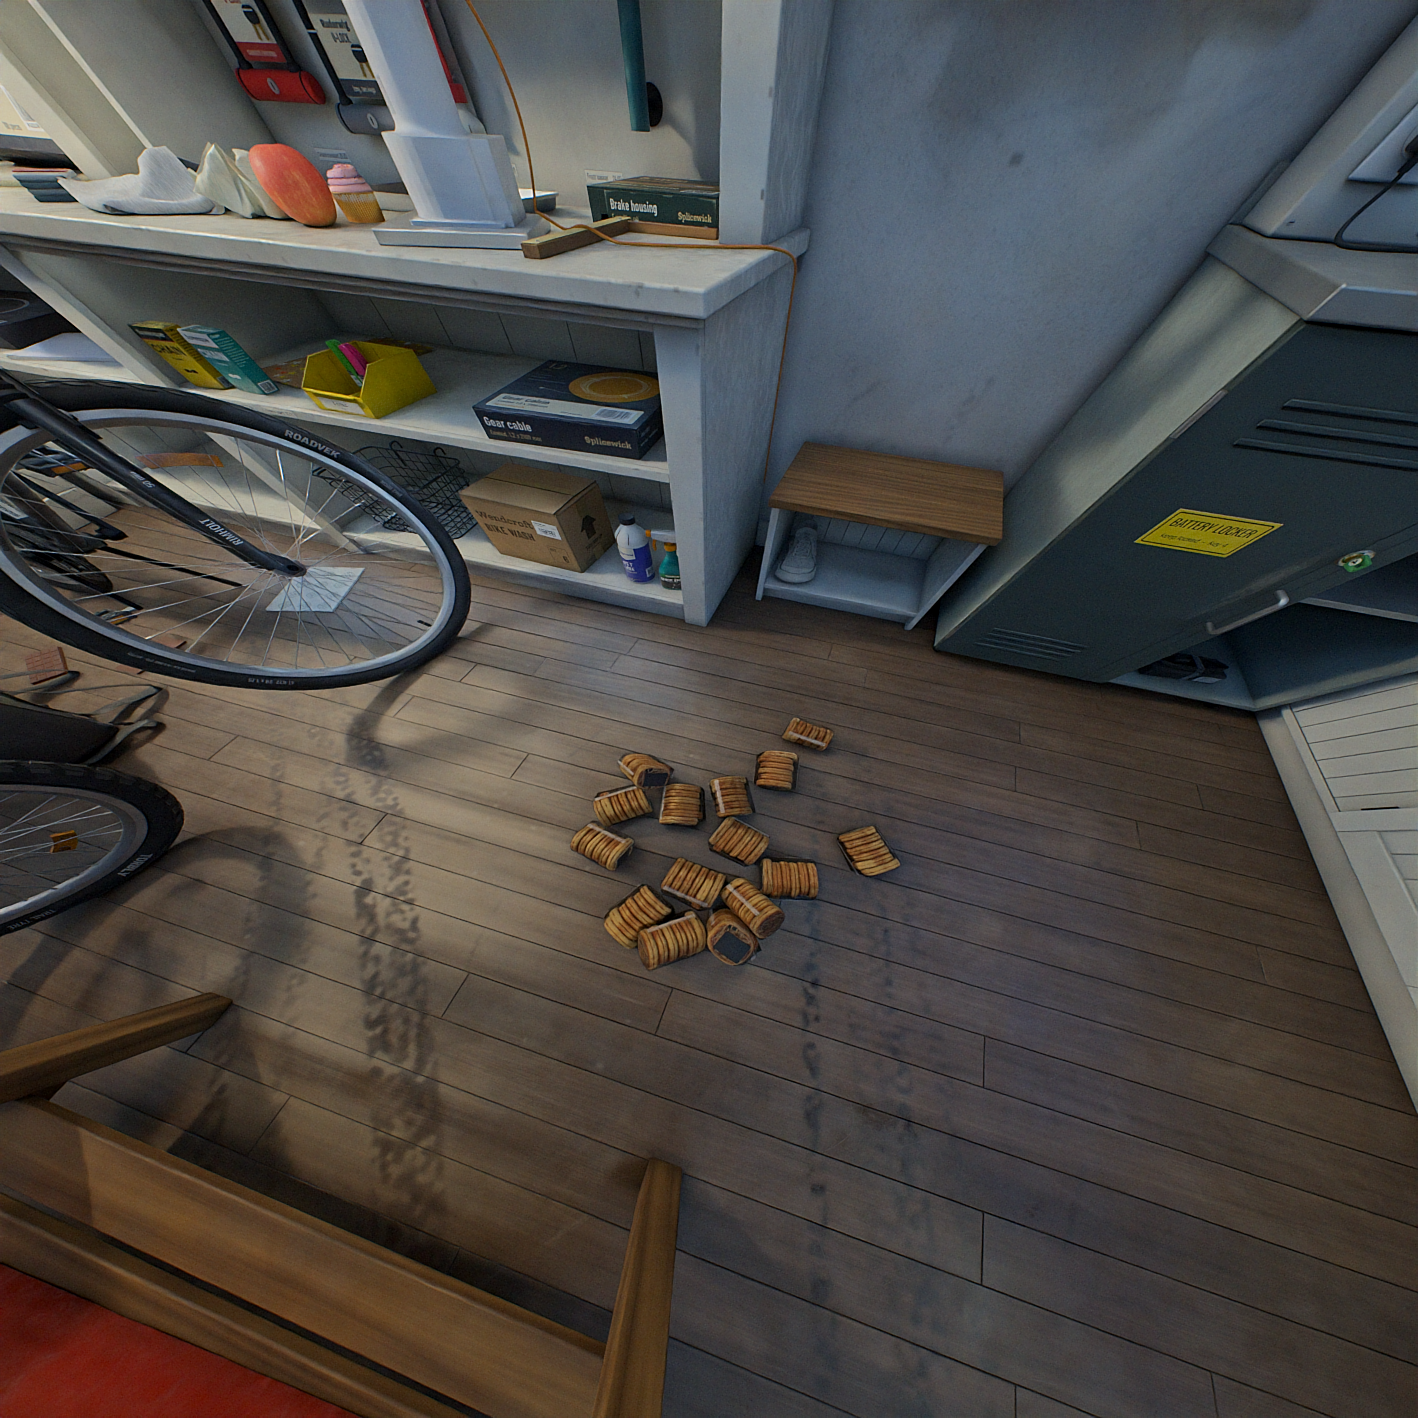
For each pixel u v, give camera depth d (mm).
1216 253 590
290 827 851
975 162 603
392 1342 401
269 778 910
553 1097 636
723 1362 508
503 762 948
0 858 801
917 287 741
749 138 502
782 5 420
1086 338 746
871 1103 644
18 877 783
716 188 629
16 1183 450
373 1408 381
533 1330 407
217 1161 588
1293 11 459
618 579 1177
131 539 1351
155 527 1389
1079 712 1080
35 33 628
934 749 1003
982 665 1160
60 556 896
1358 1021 723
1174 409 556
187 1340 398
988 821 906
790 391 957
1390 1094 670
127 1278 417
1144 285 671
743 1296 536
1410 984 677
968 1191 595
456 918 769
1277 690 987
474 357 1018
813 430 1027
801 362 897
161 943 732
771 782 873
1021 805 929
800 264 753
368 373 773
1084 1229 578
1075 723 1059
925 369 851
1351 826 809
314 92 679
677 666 1124
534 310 545
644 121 611
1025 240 659
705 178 679
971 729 1039
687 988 719
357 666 980
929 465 1001
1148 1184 604
